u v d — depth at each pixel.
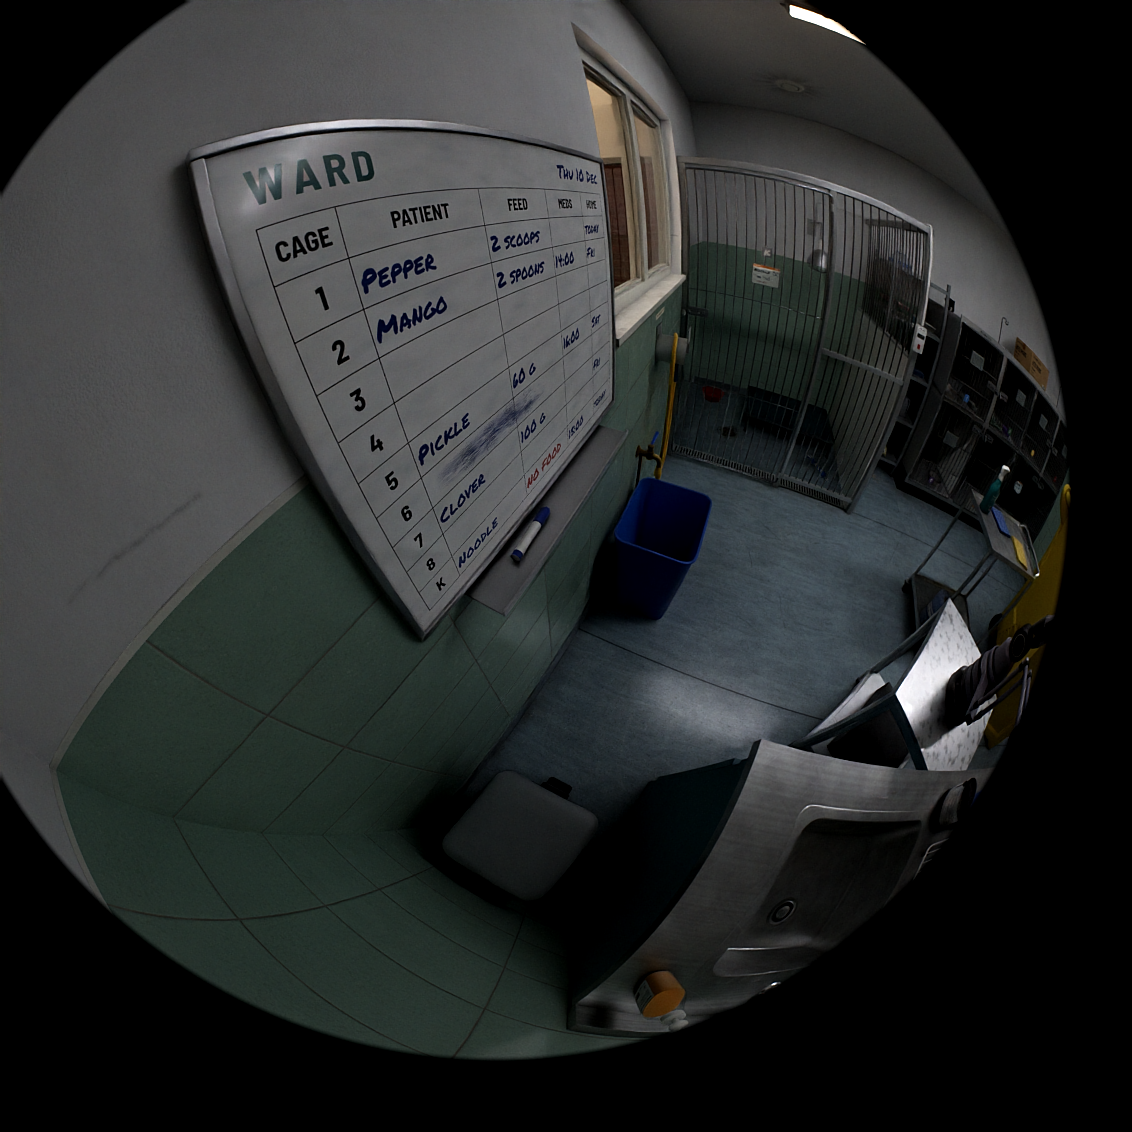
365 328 0.296
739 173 0.963
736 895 0.182
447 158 0.280
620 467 1.281
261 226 0.180
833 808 0.220
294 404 0.264
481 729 0.943
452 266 0.352
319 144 0.176
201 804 0.216
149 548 0.189
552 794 0.650
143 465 0.176
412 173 0.260
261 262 0.195
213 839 0.197
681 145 1.171
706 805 0.422
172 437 0.192
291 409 0.263
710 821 0.358
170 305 0.158
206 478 0.225
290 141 0.157
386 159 0.231
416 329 0.345
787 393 2.452
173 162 0.099
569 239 0.528
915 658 0.435
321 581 0.353
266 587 0.295
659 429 1.848
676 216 1.316
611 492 1.269
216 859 0.163
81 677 0.120
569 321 0.610
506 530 0.639
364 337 0.299
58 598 0.111
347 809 0.484
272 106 0.129
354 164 0.211
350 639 0.410
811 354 2.093
